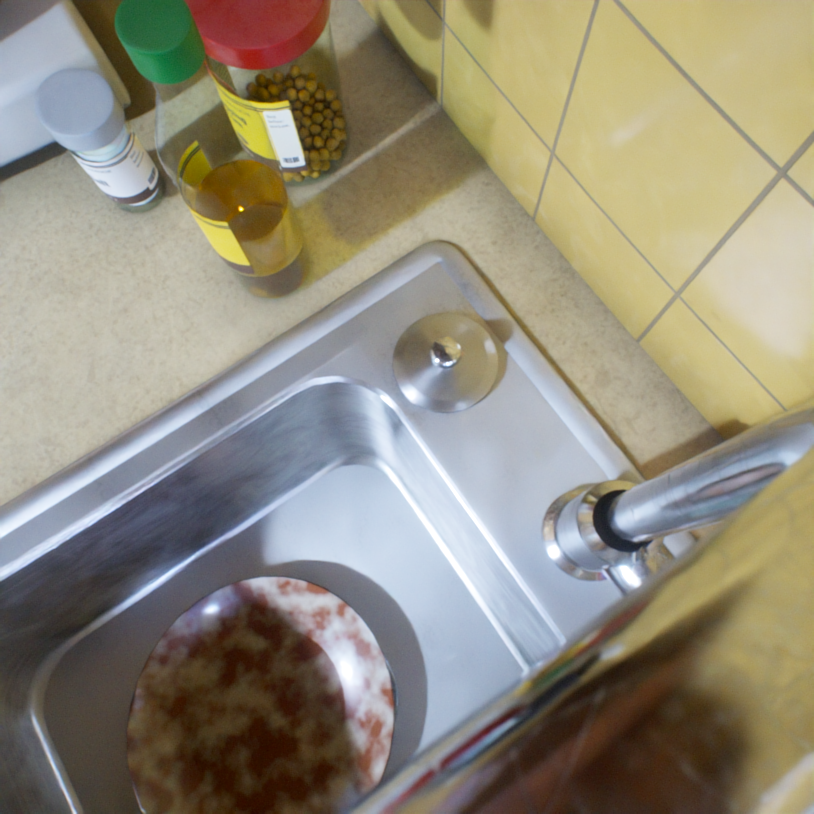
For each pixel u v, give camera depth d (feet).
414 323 1.482
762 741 0.206
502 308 1.496
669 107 1.005
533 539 1.370
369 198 1.592
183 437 1.454
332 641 1.848
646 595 0.241
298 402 1.528
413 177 1.601
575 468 1.403
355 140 1.632
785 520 0.250
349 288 1.536
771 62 0.833
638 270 1.308
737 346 1.190
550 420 1.431
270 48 1.209
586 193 1.309
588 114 1.171
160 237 1.586
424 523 1.945
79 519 1.418
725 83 0.902
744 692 0.210
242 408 1.465
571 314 1.498
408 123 1.638
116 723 1.851
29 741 1.813
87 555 1.542
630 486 1.132
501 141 1.481
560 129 1.265
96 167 1.434
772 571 0.230
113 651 1.896
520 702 0.224
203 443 1.449
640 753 0.203
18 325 1.542
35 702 1.868
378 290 1.518
